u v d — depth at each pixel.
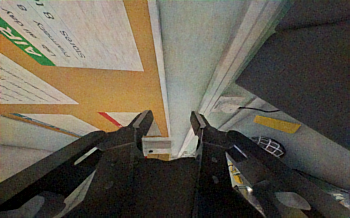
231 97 0.232
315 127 0.057
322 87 0.055
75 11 0.105
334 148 0.159
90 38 0.127
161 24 0.124
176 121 0.395
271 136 0.262
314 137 0.182
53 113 0.291
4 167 0.641
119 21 0.113
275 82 0.080
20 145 0.672
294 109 0.067
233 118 0.367
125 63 0.159
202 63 0.174
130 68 0.167
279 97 0.077
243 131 0.368
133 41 0.131
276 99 0.079
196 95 0.252
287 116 0.226
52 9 0.103
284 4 0.112
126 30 0.121
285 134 0.229
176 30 0.130
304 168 0.195
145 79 0.189
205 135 0.056
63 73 0.172
